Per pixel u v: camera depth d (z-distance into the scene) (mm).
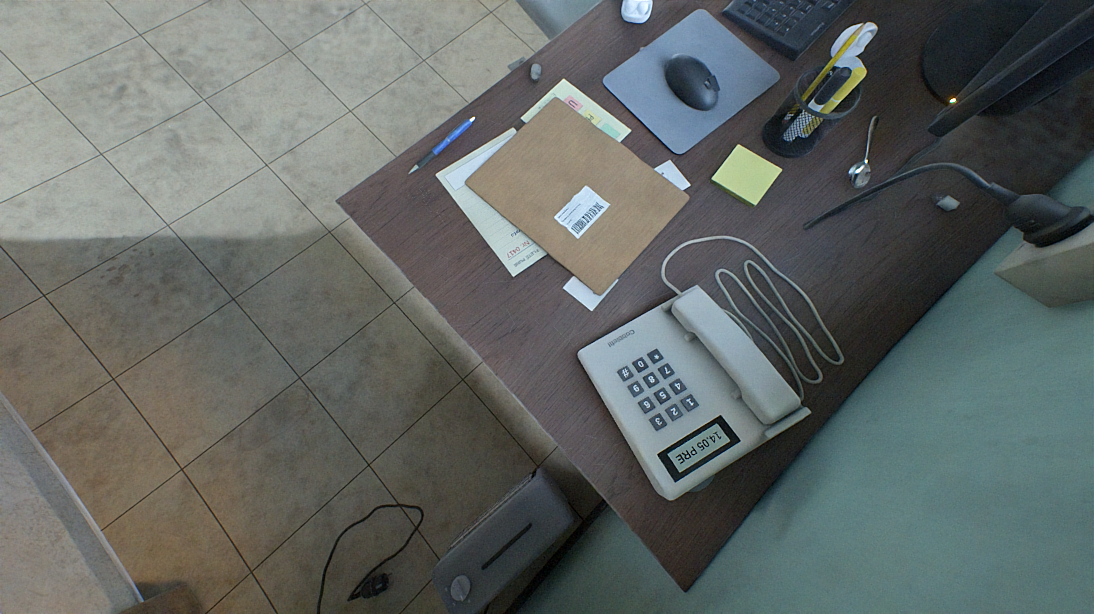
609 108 748
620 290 652
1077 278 445
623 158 709
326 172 1555
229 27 1723
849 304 649
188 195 1521
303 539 1225
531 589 1128
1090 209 466
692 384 564
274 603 1187
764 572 466
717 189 703
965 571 321
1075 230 448
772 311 645
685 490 515
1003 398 418
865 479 459
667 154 722
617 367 584
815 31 767
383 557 1212
